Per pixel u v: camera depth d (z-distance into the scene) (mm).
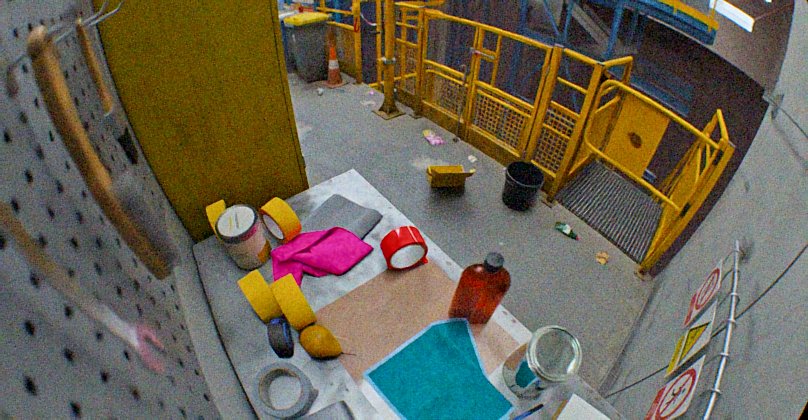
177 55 505
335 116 3079
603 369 1234
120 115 267
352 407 479
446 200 2184
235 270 691
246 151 768
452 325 599
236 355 534
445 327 597
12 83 79
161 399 179
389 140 2742
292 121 814
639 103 1307
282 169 881
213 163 719
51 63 103
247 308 618
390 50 2635
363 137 2777
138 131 531
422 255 690
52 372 70
